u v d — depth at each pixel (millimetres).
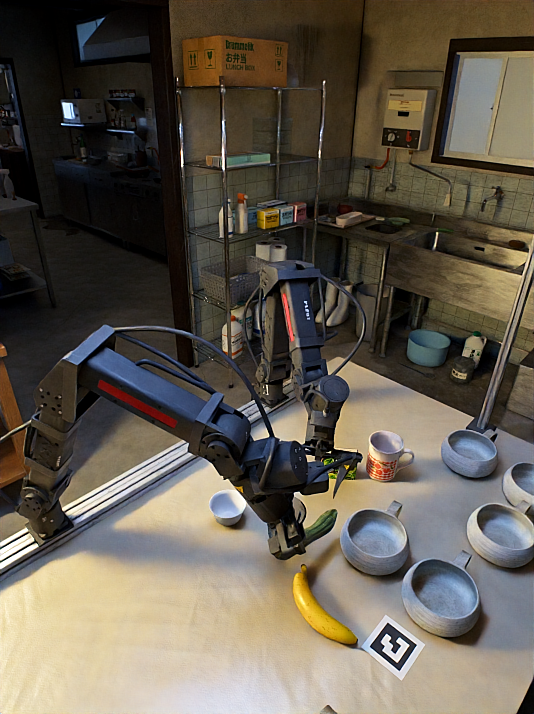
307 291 974
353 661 701
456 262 2525
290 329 985
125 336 668
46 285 3734
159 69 2182
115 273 4531
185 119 2332
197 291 2785
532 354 2602
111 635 730
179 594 796
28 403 2637
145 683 669
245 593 800
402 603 785
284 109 2785
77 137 6063
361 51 3072
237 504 952
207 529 919
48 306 3828
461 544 892
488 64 2635
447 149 2973
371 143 3269
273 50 2152
